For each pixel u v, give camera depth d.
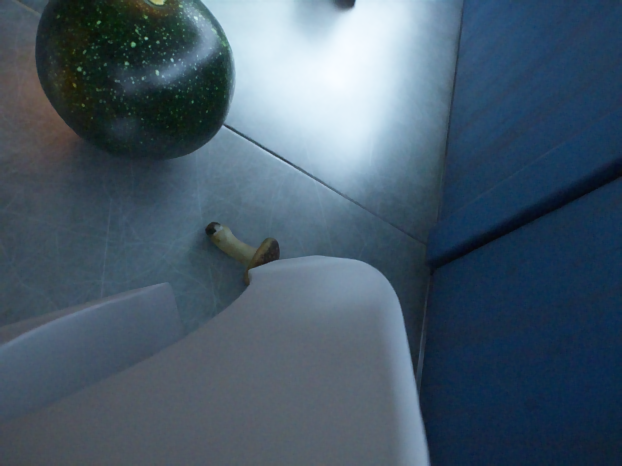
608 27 0.299
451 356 0.268
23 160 0.237
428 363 0.287
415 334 0.312
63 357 0.064
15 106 0.251
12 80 0.258
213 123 0.239
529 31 0.425
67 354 0.065
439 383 0.265
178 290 0.242
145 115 0.200
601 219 0.215
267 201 0.308
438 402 0.257
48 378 0.060
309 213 0.322
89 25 0.180
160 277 0.241
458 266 0.317
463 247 0.320
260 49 0.399
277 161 0.334
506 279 0.258
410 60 0.546
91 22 0.180
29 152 0.241
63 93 0.193
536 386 0.198
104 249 0.234
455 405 0.242
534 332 0.216
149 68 0.188
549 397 0.189
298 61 0.420
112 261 0.232
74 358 0.066
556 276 0.222
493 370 0.229
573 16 0.355
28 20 0.287
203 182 0.289
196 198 0.280
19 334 0.057
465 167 0.396
